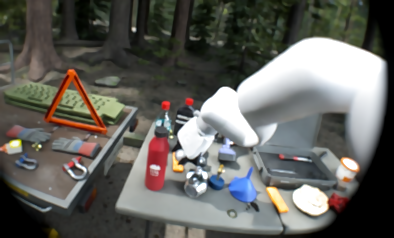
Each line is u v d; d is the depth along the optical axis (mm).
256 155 866
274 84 208
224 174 778
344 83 157
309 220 570
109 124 1222
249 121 283
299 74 174
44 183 690
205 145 522
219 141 1022
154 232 1123
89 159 890
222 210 601
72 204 657
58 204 618
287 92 192
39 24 3291
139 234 1091
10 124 991
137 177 689
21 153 807
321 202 585
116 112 1275
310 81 166
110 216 1174
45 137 943
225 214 586
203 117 411
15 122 1023
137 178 684
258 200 658
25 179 675
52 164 801
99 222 1112
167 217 553
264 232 547
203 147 524
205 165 777
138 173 710
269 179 716
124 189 625
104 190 1372
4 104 1177
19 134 892
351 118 103
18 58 3337
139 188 641
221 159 808
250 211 607
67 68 3811
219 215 580
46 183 693
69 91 1424
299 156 934
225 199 649
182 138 579
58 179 731
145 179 648
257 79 247
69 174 772
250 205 633
